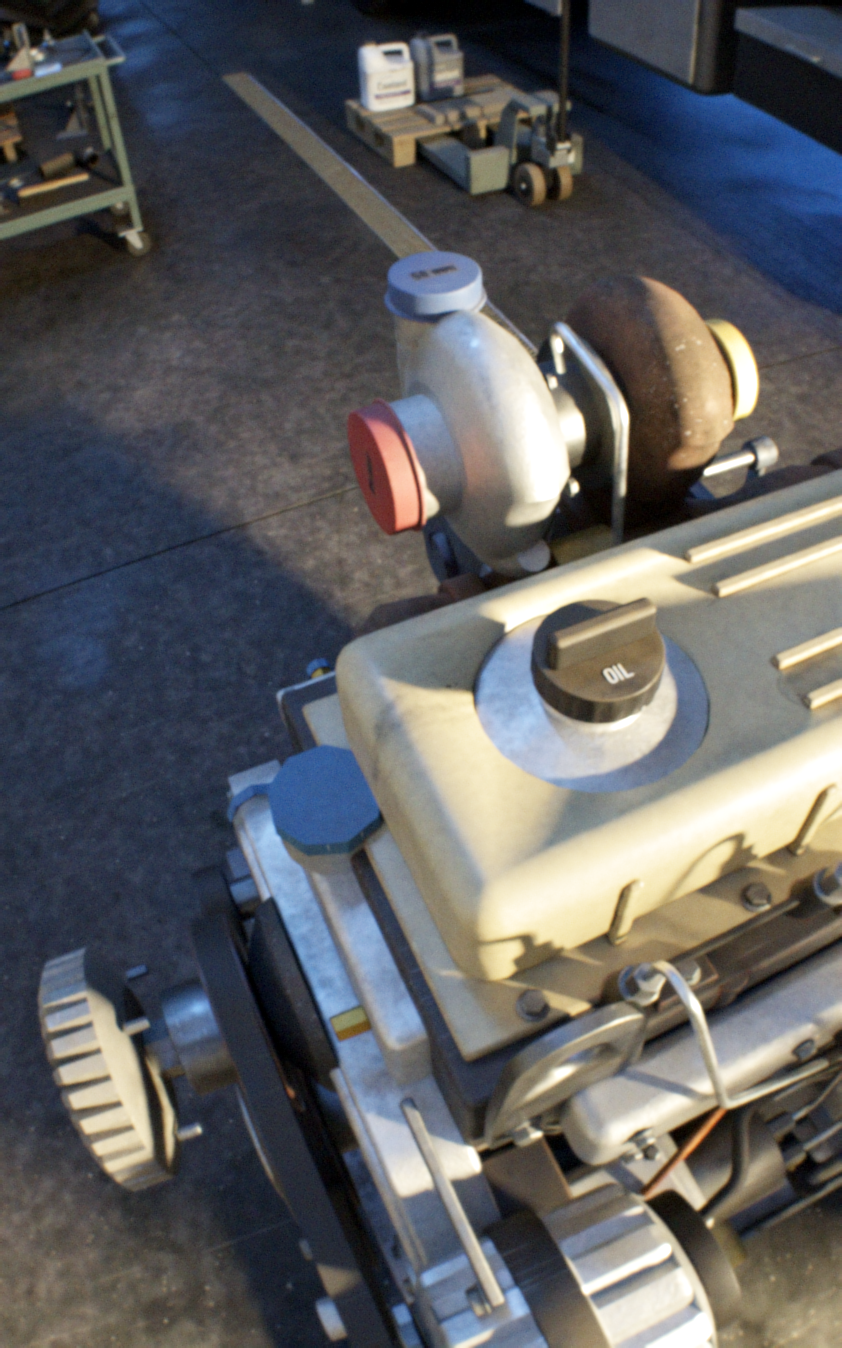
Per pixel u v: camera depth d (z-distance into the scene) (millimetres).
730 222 3664
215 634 2400
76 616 2466
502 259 3496
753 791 487
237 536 2615
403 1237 569
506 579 753
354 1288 514
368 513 2643
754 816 491
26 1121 1669
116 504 2731
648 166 4026
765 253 3496
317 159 4217
